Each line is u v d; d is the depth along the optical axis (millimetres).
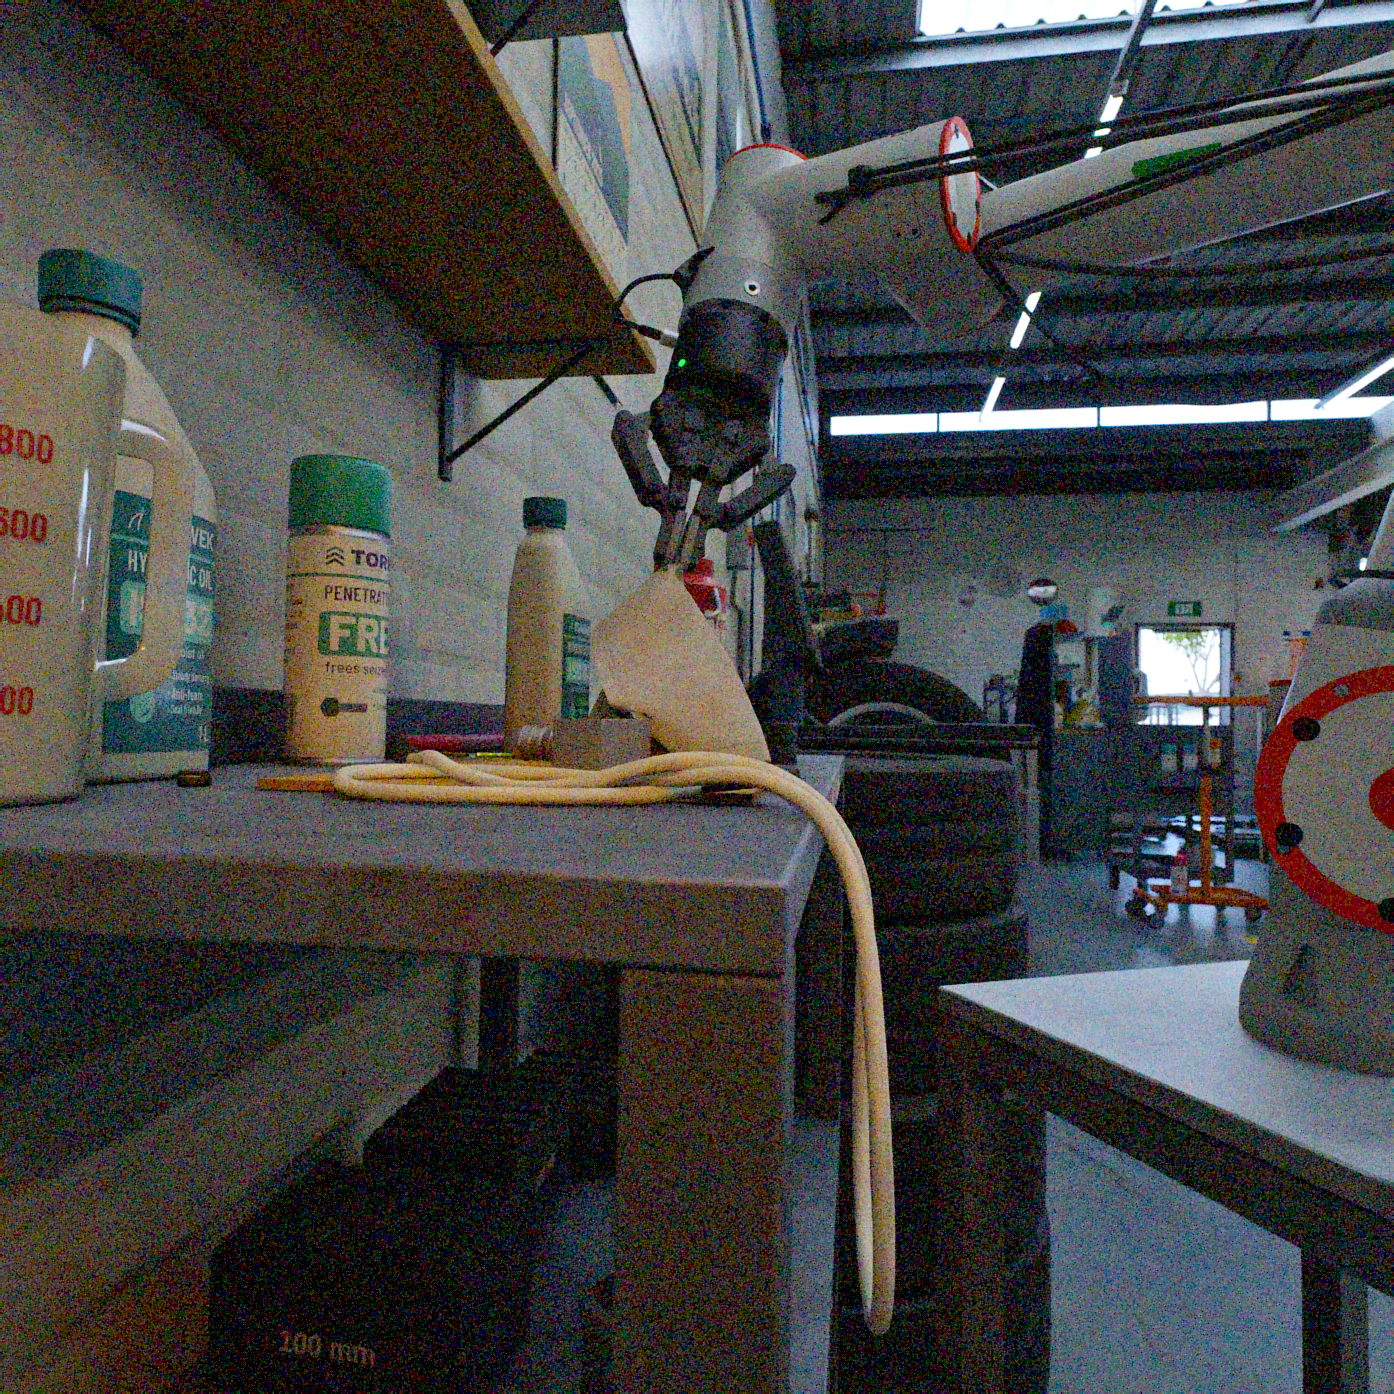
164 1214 658
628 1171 206
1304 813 447
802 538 7754
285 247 778
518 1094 831
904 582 11886
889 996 1190
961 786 1239
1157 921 4454
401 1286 567
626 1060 207
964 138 640
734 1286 201
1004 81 5359
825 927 1052
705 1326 202
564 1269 751
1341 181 605
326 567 634
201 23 581
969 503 11789
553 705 890
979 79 5342
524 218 793
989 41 5027
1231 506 11301
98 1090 598
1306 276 7632
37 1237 557
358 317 892
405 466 985
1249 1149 462
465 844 250
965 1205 658
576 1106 911
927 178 598
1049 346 8999
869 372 9307
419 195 763
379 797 368
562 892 210
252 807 341
